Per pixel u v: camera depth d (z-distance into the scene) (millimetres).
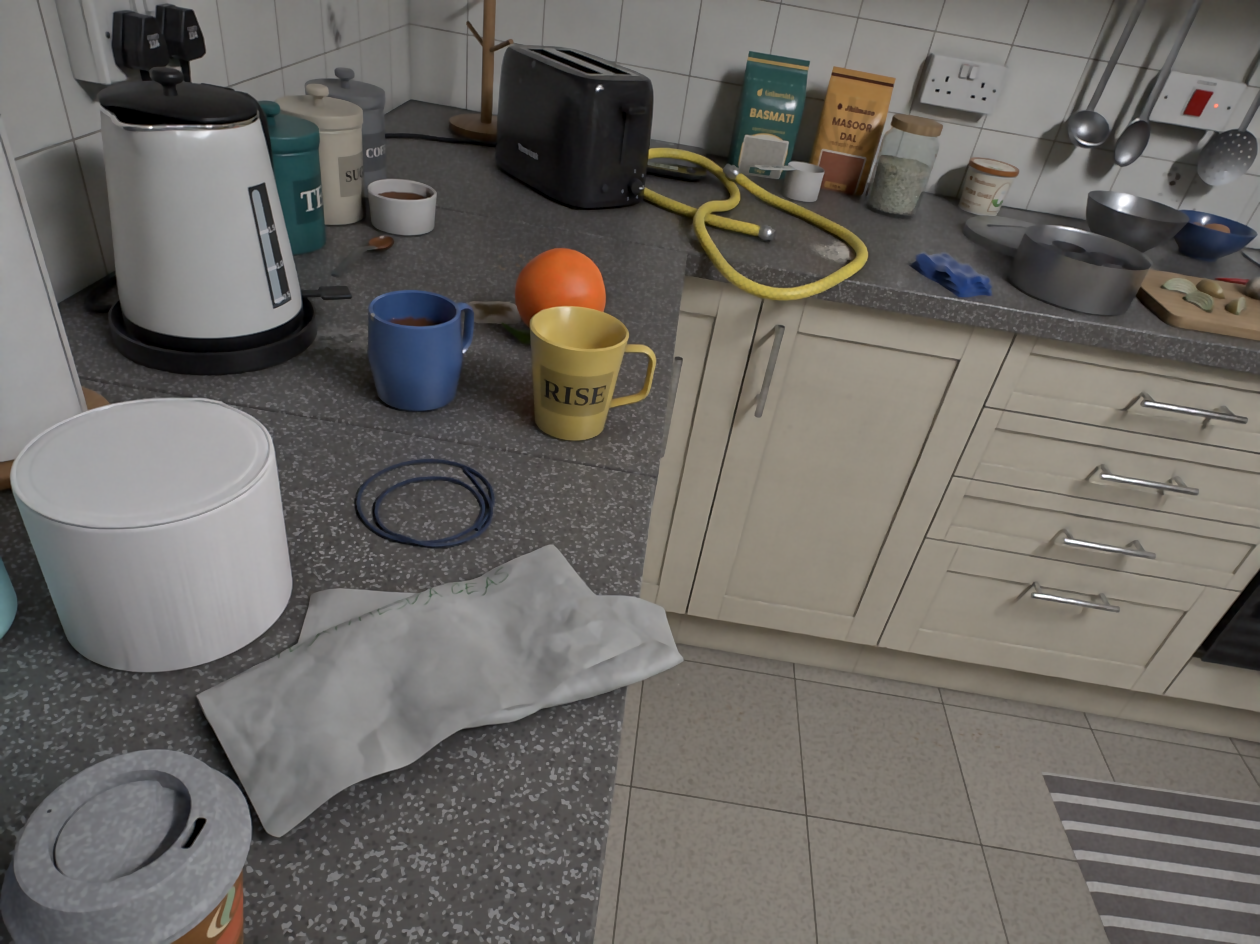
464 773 469
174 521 440
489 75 1541
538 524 658
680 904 1352
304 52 1234
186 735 462
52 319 601
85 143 824
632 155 1302
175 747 456
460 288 1001
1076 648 1661
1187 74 1546
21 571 541
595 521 673
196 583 467
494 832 443
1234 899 1514
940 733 1730
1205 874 1547
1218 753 1806
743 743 1632
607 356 711
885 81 1567
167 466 472
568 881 427
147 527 434
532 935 403
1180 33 1501
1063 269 1250
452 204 1240
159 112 671
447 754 477
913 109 1655
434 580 590
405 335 712
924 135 1470
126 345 754
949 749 1699
